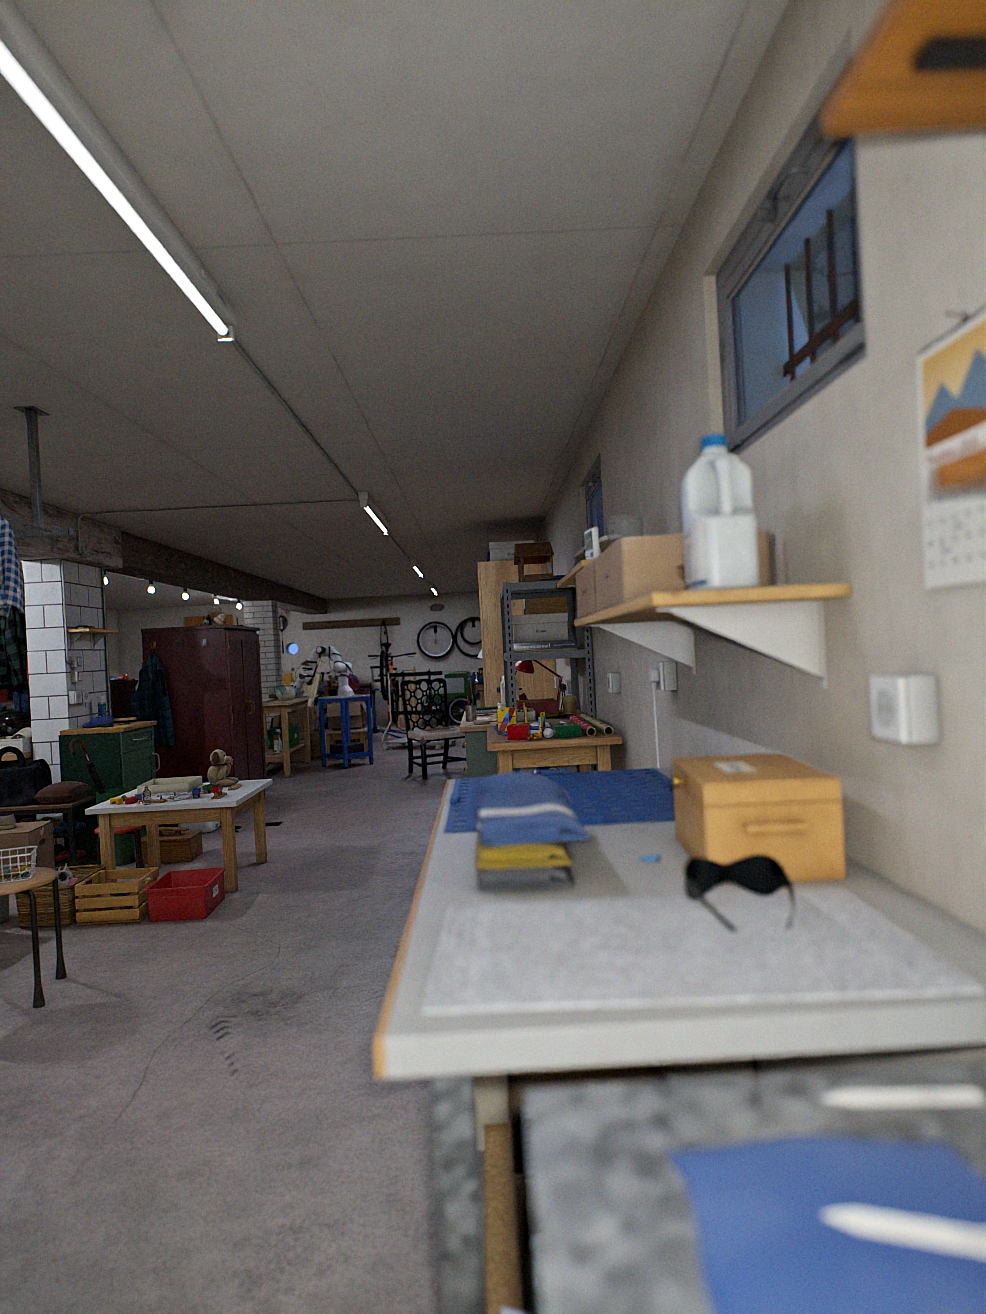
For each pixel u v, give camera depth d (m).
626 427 3.074
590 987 0.869
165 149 1.717
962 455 0.651
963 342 0.957
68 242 2.067
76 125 1.544
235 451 4.179
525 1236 1.469
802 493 1.457
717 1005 0.821
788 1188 0.543
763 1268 0.475
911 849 1.143
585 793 2.018
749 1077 0.683
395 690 12.678
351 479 4.976
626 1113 0.640
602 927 1.051
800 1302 0.449
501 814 1.306
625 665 3.369
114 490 4.934
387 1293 1.589
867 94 0.639
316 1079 2.415
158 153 1.729
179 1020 2.868
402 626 14.669
